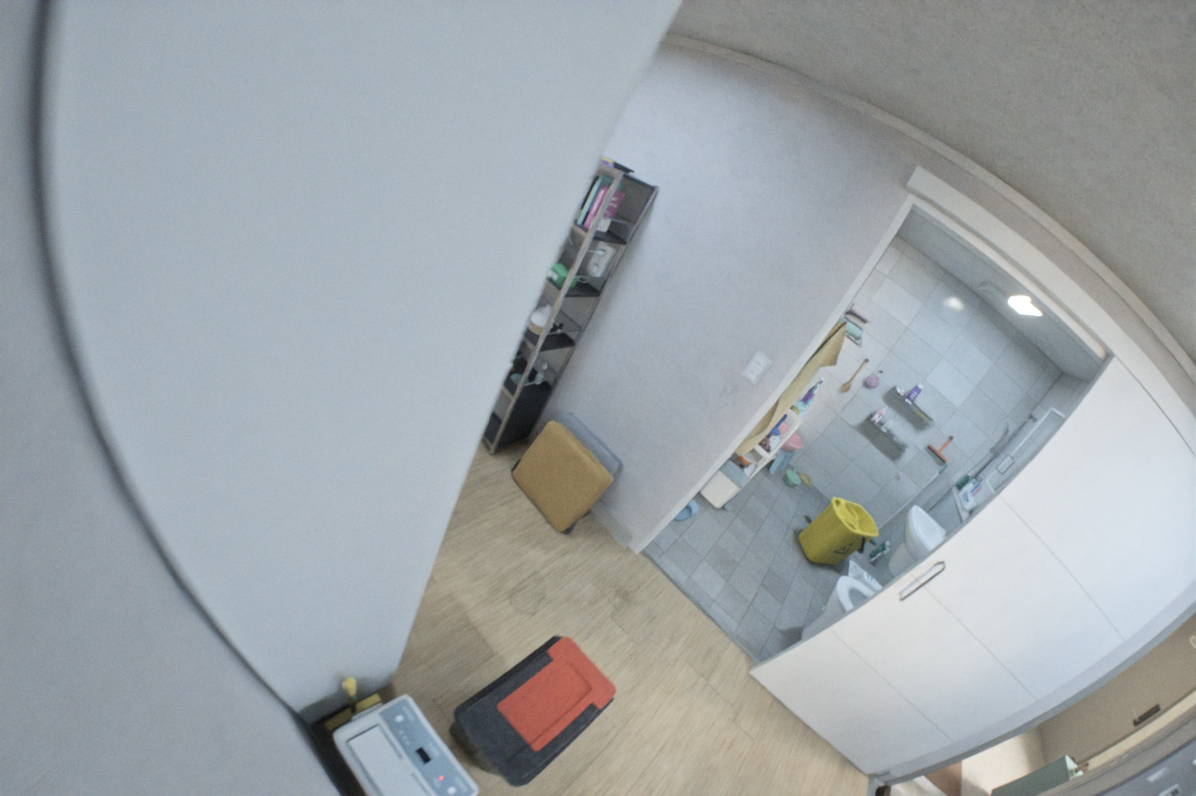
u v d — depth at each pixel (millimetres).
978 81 548
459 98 192
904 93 844
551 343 1965
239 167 136
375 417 313
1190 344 414
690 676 1557
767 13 887
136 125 90
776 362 1486
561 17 191
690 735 1306
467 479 2012
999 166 785
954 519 2210
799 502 3177
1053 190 639
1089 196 514
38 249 82
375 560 468
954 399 2611
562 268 1819
